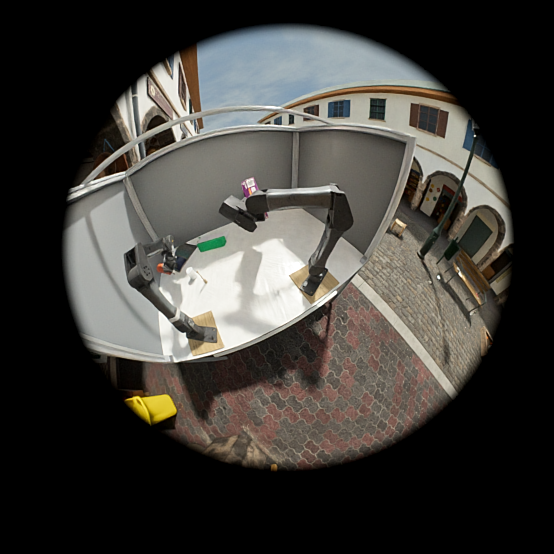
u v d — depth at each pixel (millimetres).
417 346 577
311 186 921
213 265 667
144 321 225
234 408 331
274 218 1030
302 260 713
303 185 997
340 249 778
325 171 729
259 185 916
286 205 317
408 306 1060
